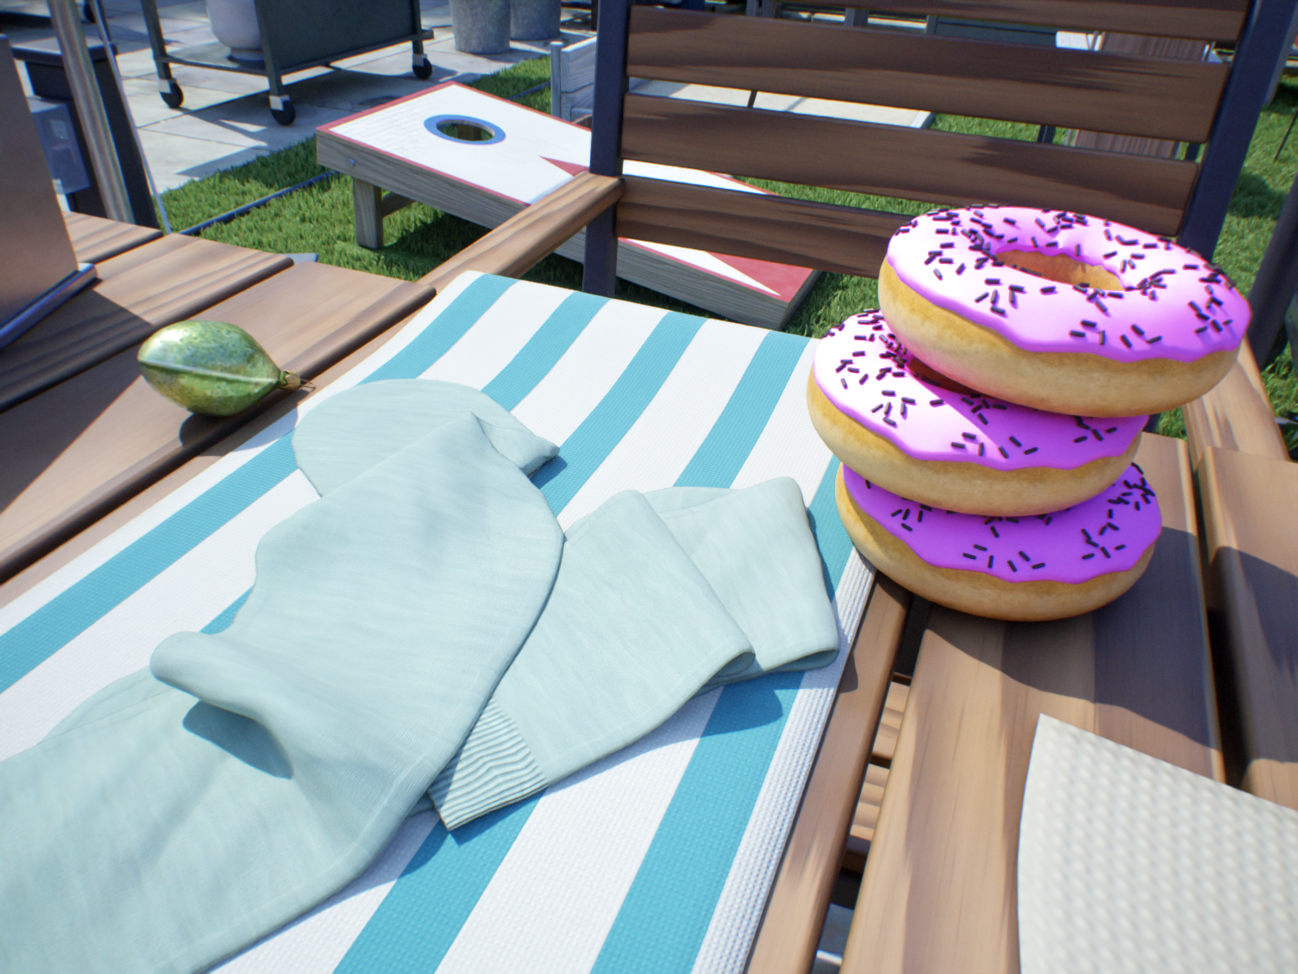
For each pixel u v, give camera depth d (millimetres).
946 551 292
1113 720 275
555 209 859
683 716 268
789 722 268
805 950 215
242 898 215
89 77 1322
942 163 849
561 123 2735
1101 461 278
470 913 218
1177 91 774
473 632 283
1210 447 404
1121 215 820
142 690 265
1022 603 291
